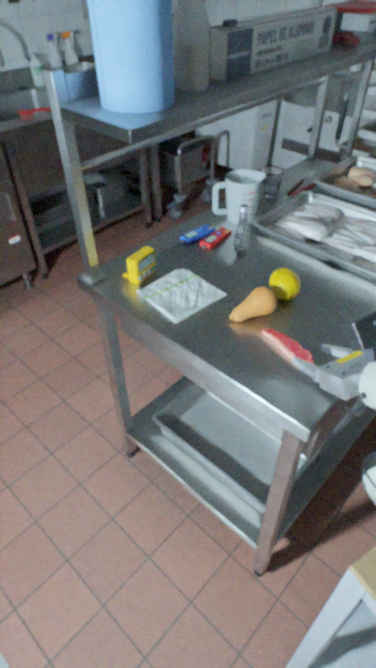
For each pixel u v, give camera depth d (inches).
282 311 42.68
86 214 42.06
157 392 80.88
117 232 125.05
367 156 71.06
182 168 126.13
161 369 85.19
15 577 57.74
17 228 92.75
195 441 63.76
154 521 63.04
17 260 96.32
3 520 63.38
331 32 48.62
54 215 108.75
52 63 108.30
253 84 39.45
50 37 105.04
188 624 53.62
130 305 43.59
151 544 60.66
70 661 51.04
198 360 38.20
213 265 48.78
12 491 66.67
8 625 53.75
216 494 57.71
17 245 94.61
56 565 58.77
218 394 44.17
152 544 60.66
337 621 33.63
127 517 63.51
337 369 29.75
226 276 47.17
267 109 134.74
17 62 105.88
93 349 89.51
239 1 135.96
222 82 40.09
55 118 36.14
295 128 143.99
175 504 64.89
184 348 38.99
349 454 70.90
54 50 106.91
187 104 34.97
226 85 39.28
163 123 32.47
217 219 56.72
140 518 63.38
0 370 85.37
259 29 40.16
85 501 65.37
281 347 38.44
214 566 58.49
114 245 119.77
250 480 59.12
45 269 106.55
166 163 126.27
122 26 29.39
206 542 60.80
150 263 46.37
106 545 60.62
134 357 87.69
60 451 71.77
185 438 64.16
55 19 107.76
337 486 66.81
